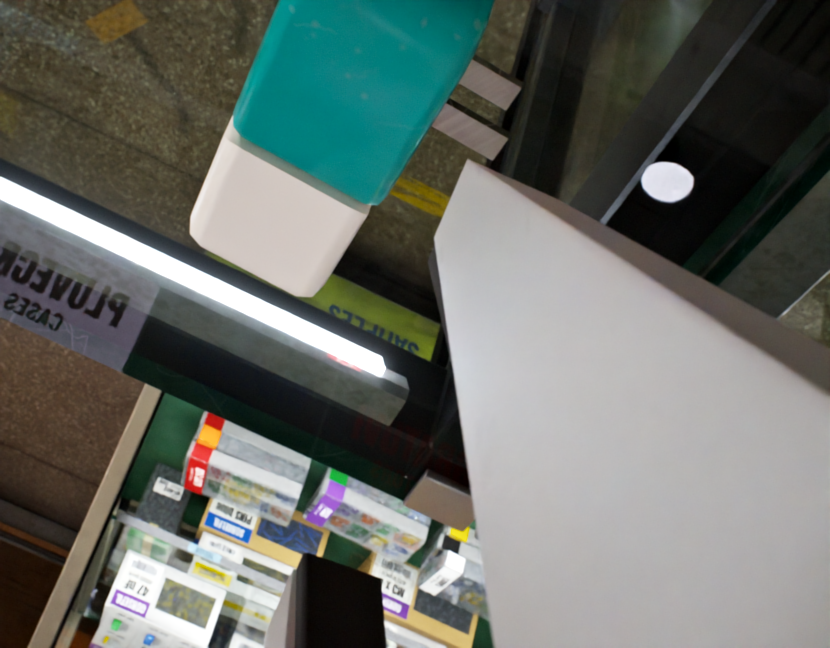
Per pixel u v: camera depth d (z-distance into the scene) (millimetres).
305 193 200
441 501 375
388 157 188
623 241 63
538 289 54
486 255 67
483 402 57
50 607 1404
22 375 2465
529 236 59
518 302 57
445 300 74
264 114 188
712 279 272
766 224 253
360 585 93
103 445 2608
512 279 60
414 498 378
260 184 201
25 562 2921
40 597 2892
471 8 170
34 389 2498
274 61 179
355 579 94
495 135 204
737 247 264
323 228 206
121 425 2512
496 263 64
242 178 201
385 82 176
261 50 180
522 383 52
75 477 2777
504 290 60
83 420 2544
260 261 218
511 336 56
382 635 89
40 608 2880
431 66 171
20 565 2913
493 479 51
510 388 53
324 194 199
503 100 215
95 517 1476
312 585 91
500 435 52
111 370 2345
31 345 2359
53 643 1391
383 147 186
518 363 53
